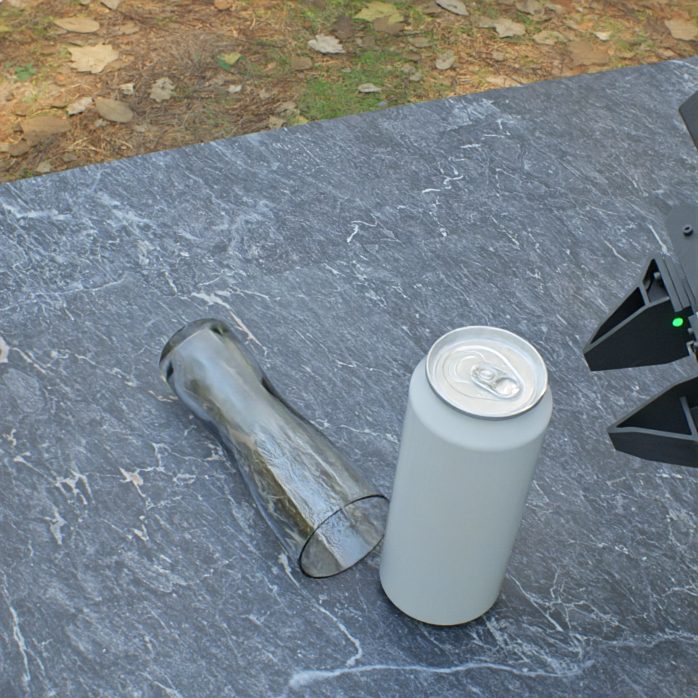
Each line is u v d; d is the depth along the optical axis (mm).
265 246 908
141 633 701
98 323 848
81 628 699
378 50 2431
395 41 2454
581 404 835
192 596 719
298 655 700
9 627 695
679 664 713
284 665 695
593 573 750
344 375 836
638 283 661
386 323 869
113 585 719
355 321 868
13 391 805
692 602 741
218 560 736
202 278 883
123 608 710
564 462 803
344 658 701
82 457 776
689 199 980
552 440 814
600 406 835
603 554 759
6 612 702
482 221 943
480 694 693
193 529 749
